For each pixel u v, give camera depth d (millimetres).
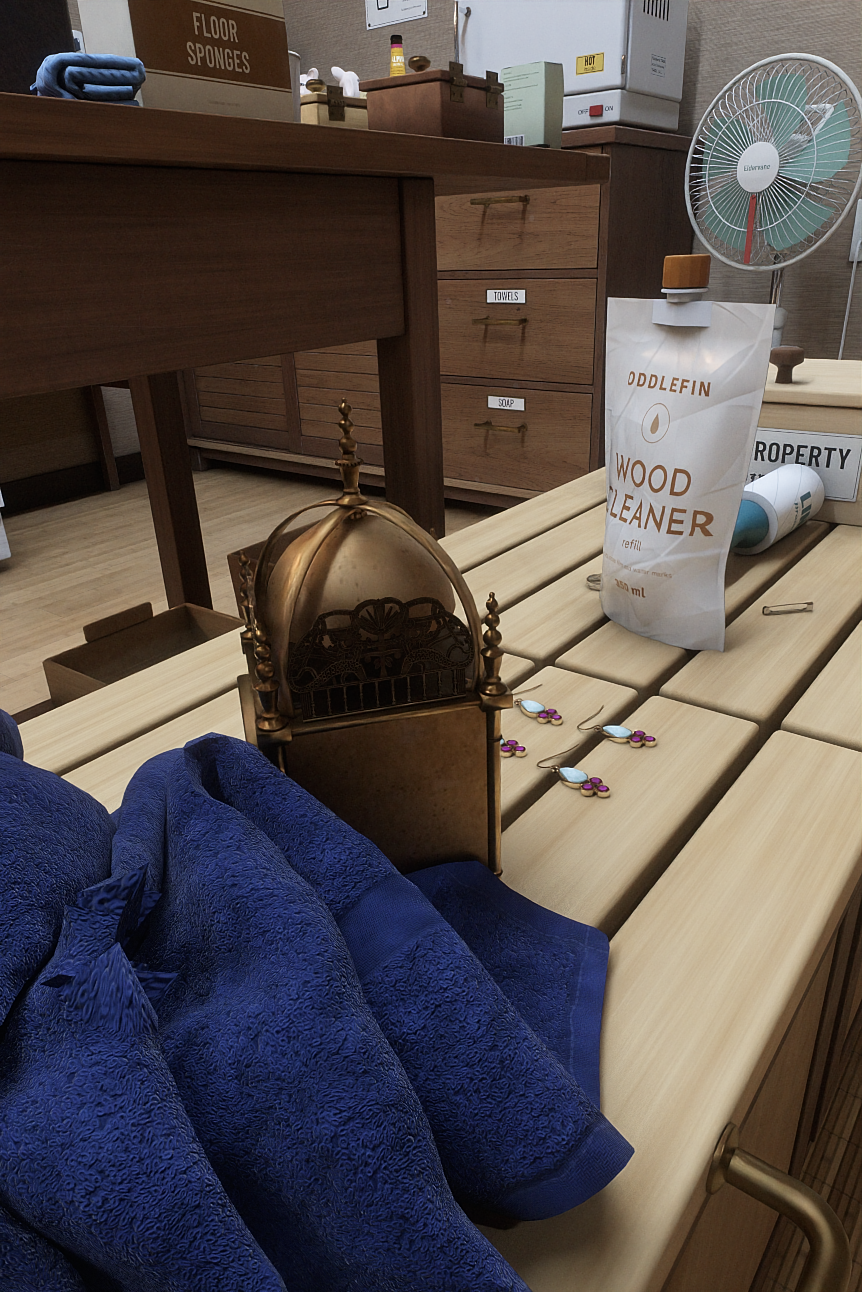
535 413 2001
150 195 570
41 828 215
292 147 614
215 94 680
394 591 250
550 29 1733
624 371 506
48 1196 157
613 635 528
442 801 272
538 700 457
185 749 238
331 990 192
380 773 262
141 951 226
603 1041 262
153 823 247
